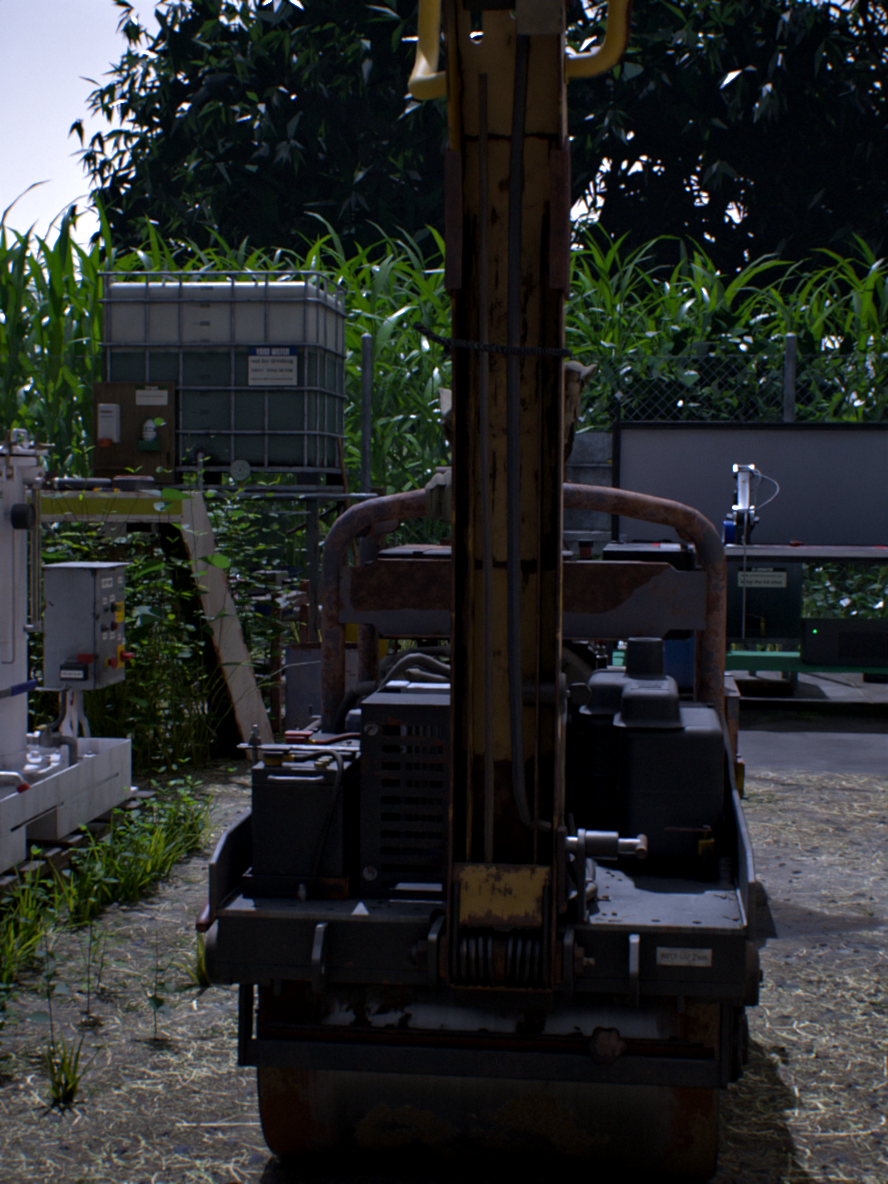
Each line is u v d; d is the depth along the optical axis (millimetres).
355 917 2419
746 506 8139
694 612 3067
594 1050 2419
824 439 8918
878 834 5407
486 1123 2568
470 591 2341
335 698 3151
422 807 2497
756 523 8981
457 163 2248
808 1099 3037
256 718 6782
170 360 9643
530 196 2339
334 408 10178
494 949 2350
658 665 2856
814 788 6215
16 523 4579
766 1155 2779
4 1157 2742
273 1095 2592
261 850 2517
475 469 2378
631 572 3076
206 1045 3302
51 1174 2668
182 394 9644
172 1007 3541
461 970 2342
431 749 2730
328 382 9979
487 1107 2556
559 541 2323
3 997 3139
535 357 2356
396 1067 2482
